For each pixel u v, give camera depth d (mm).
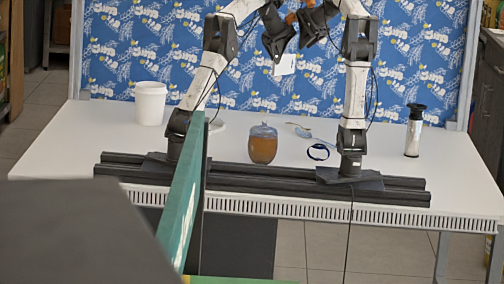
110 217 409
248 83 4043
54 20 8479
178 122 3179
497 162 5045
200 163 1933
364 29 3153
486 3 6184
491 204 3225
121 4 3980
